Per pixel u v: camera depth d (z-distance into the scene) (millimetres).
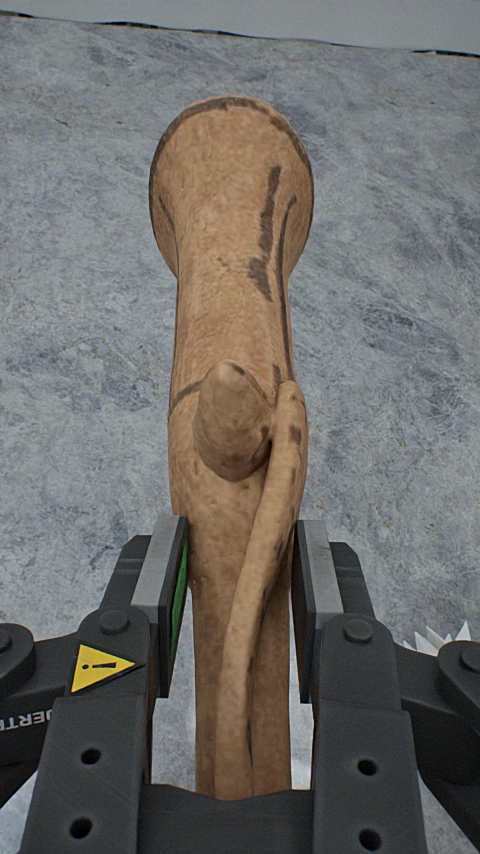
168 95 601
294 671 321
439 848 288
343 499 383
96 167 523
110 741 75
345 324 466
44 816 66
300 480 136
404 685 99
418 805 68
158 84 609
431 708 95
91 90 585
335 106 638
